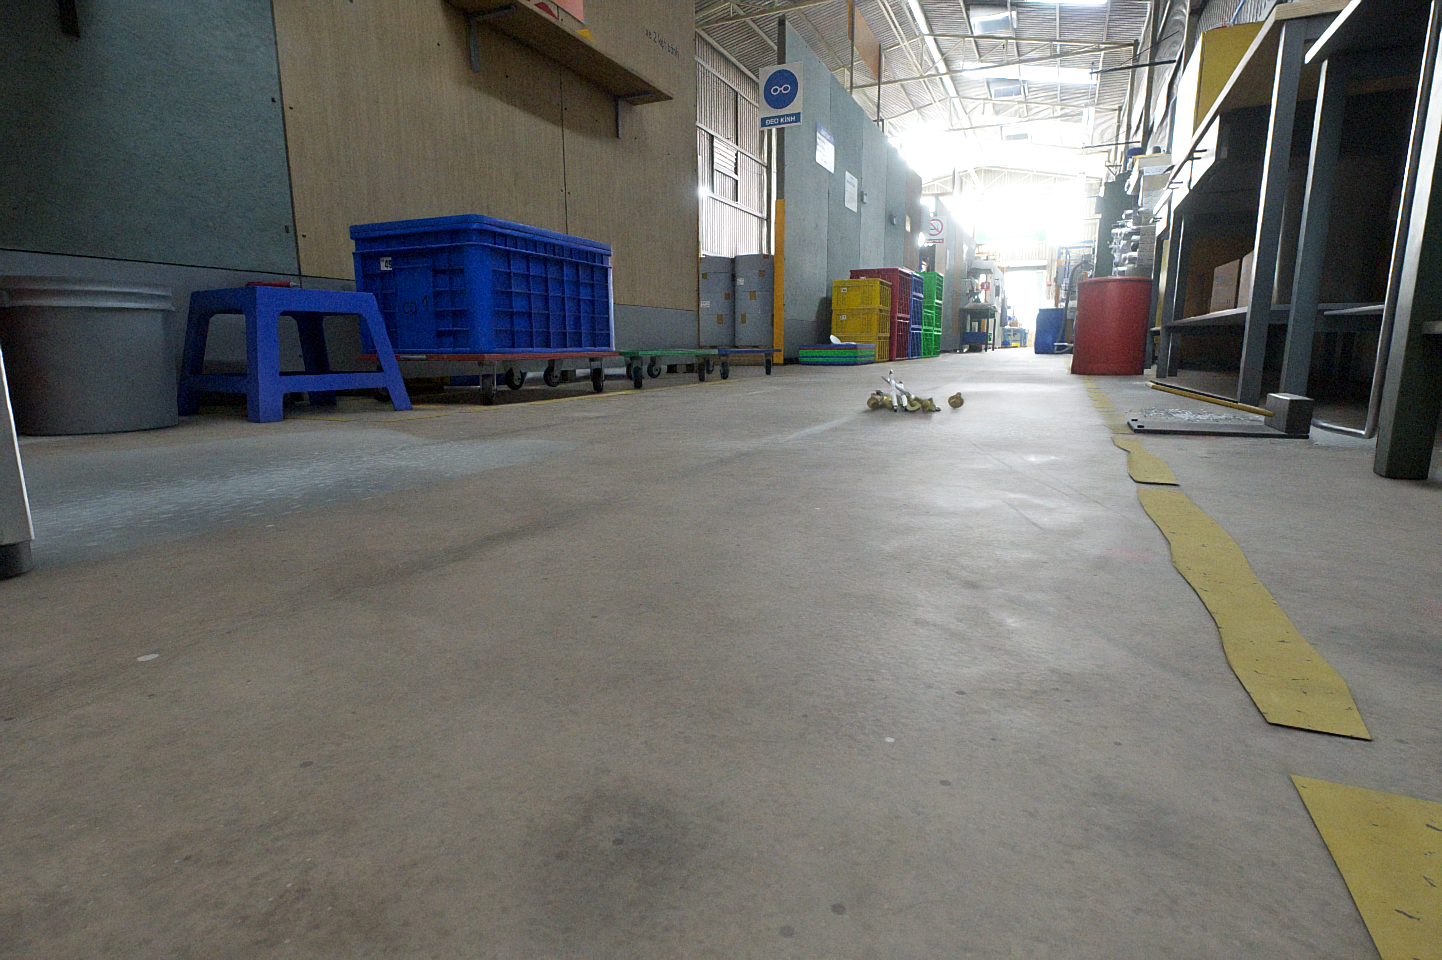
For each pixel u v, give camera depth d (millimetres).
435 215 2211
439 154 2209
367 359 1868
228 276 1678
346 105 1918
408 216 2122
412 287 1780
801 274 5288
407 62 2081
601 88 2930
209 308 1495
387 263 1805
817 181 5470
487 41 2354
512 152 2494
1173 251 2879
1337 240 1559
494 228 1722
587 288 2112
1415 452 753
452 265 1728
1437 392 738
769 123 4820
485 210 2398
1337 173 1526
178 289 1585
